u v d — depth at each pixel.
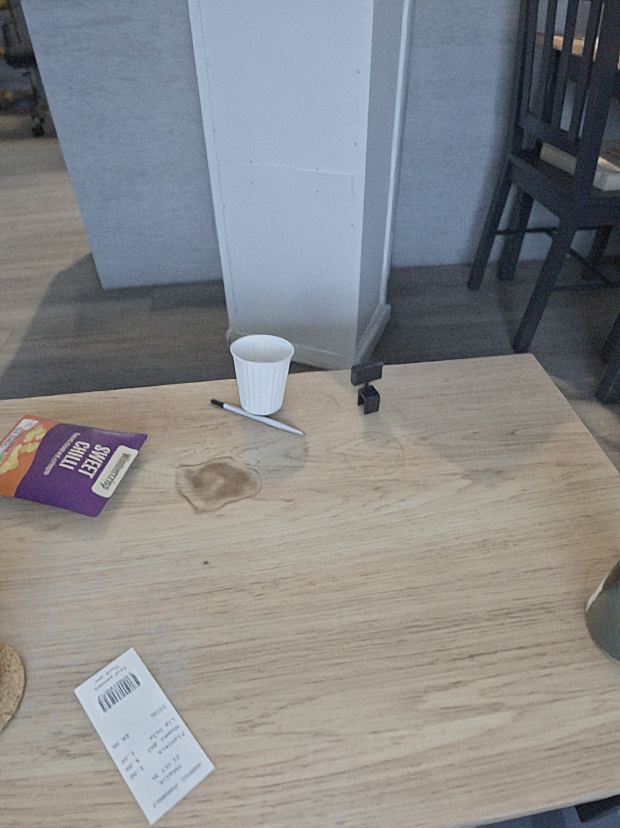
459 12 1.380
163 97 1.430
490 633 0.471
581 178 1.168
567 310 1.683
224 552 0.537
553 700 0.426
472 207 1.779
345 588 0.507
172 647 0.463
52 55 1.321
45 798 0.374
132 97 1.419
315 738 0.408
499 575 0.515
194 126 1.493
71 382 1.420
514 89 1.372
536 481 0.604
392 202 1.363
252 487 0.601
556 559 0.527
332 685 0.439
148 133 1.488
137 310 1.694
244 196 1.210
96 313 1.683
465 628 0.475
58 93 1.383
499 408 0.699
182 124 1.485
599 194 1.225
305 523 0.564
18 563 0.526
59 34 1.292
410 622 0.480
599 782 0.380
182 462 0.630
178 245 1.732
